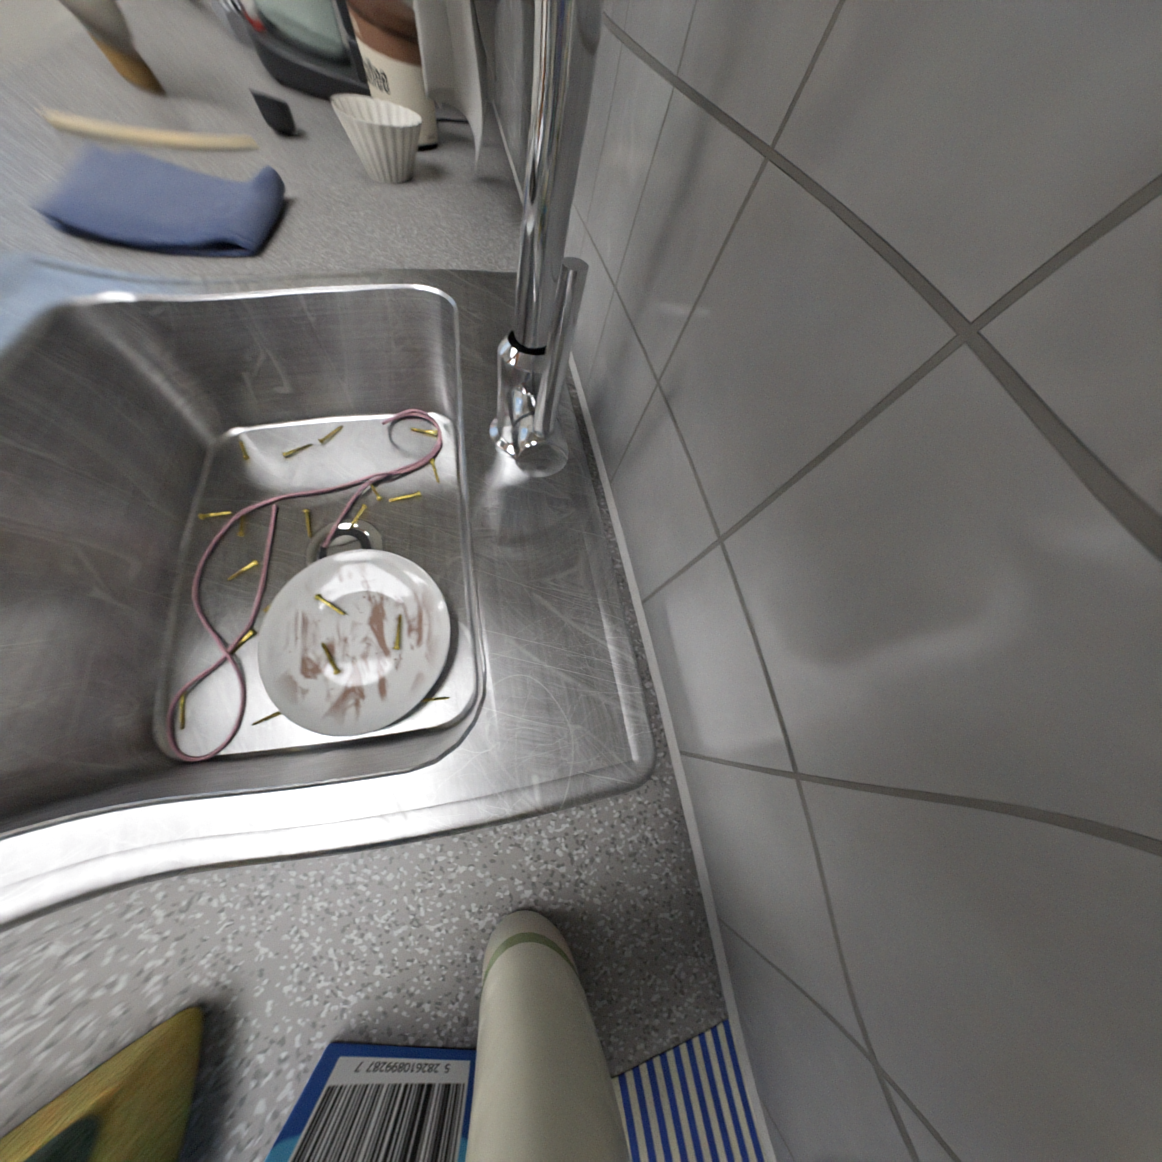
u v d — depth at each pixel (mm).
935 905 70
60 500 217
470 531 233
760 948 136
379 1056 121
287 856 145
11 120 297
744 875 148
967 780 64
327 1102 105
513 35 403
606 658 219
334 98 350
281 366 352
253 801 151
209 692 295
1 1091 109
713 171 110
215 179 320
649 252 164
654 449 193
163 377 301
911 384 69
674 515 182
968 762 64
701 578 165
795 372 99
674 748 206
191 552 336
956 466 63
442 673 354
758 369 113
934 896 70
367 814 162
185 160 343
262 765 232
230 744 285
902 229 62
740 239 107
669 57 119
